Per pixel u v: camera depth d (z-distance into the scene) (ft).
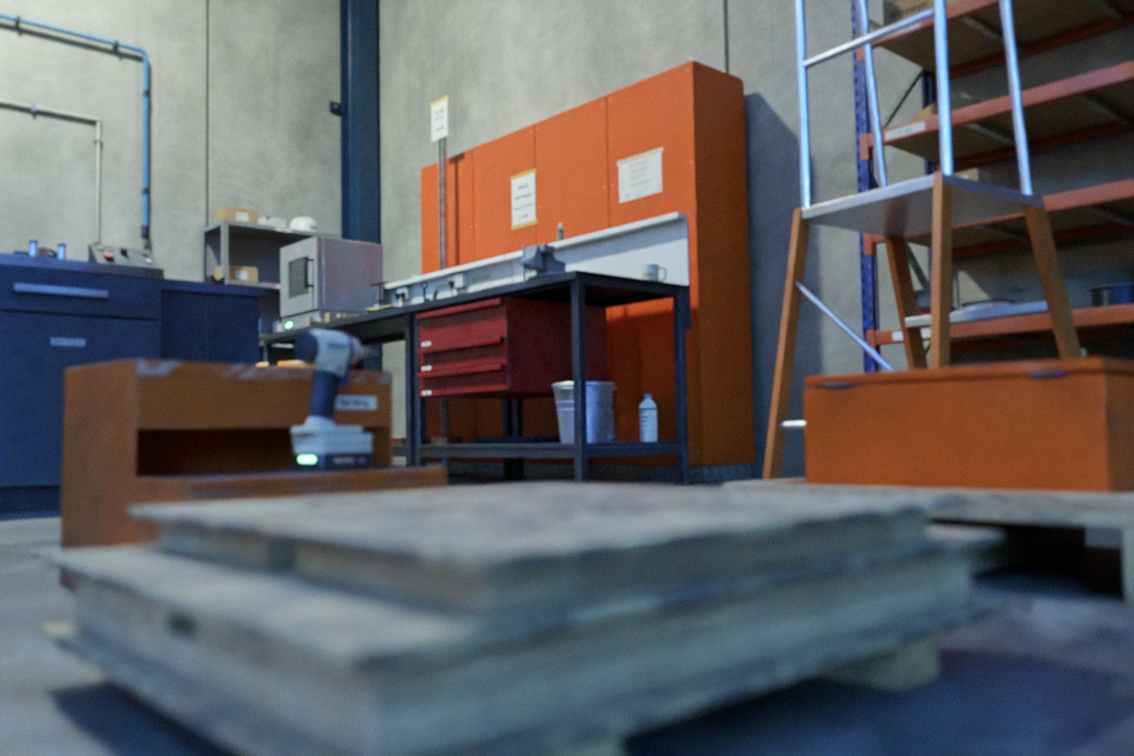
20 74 20.369
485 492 3.771
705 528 2.178
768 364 15.763
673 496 3.316
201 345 13.096
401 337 19.666
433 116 19.945
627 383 16.077
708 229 15.199
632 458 15.950
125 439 4.751
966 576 3.156
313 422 5.119
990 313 9.572
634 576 2.122
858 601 2.712
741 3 16.354
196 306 13.078
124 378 4.778
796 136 15.454
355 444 5.242
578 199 17.101
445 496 3.560
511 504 3.098
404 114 24.365
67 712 2.702
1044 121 11.736
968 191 8.410
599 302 15.274
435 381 15.083
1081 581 4.656
